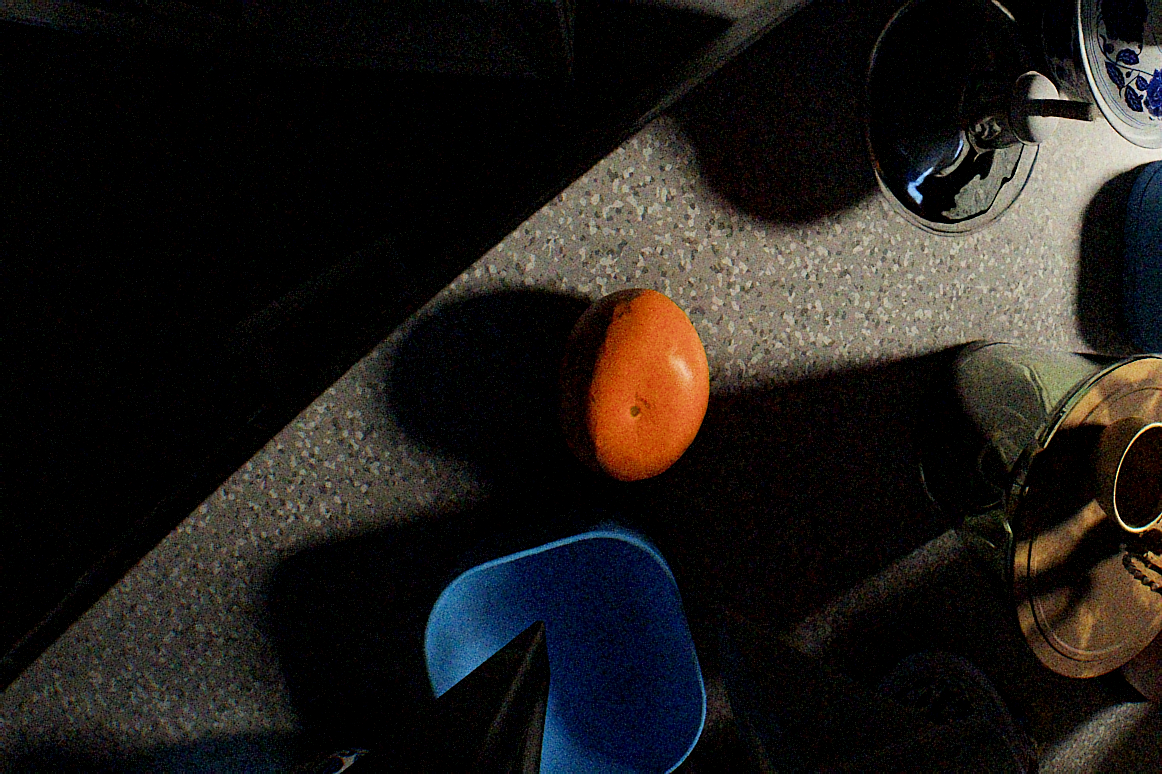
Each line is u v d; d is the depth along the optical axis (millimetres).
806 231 308
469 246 353
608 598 253
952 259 348
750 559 292
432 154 903
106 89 618
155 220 662
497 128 957
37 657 125
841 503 316
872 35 324
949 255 347
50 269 564
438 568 220
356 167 838
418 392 220
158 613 155
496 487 235
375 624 204
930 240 342
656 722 246
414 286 403
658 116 273
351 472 204
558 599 242
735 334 290
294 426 193
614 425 217
